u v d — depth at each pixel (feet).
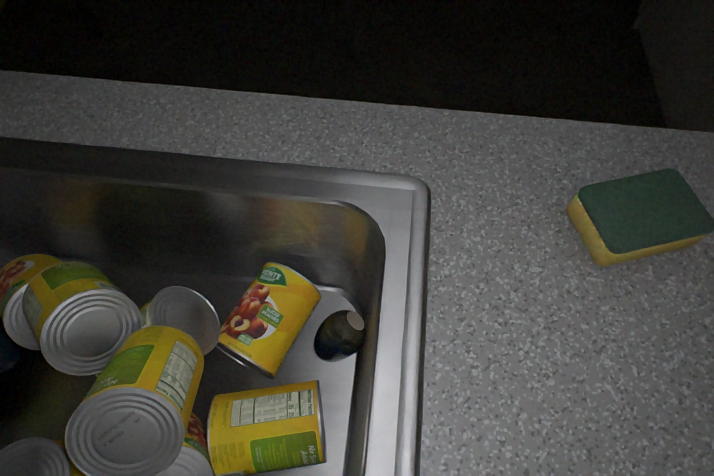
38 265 1.544
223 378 1.636
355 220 1.380
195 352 1.296
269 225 1.487
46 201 1.515
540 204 1.351
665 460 1.018
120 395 0.997
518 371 1.111
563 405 1.073
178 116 1.509
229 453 1.313
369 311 1.526
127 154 1.413
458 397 1.080
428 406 1.070
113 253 1.787
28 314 1.311
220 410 1.366
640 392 1.089
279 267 1.590
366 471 0.995
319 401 1.446
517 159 1.433
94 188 1.418
